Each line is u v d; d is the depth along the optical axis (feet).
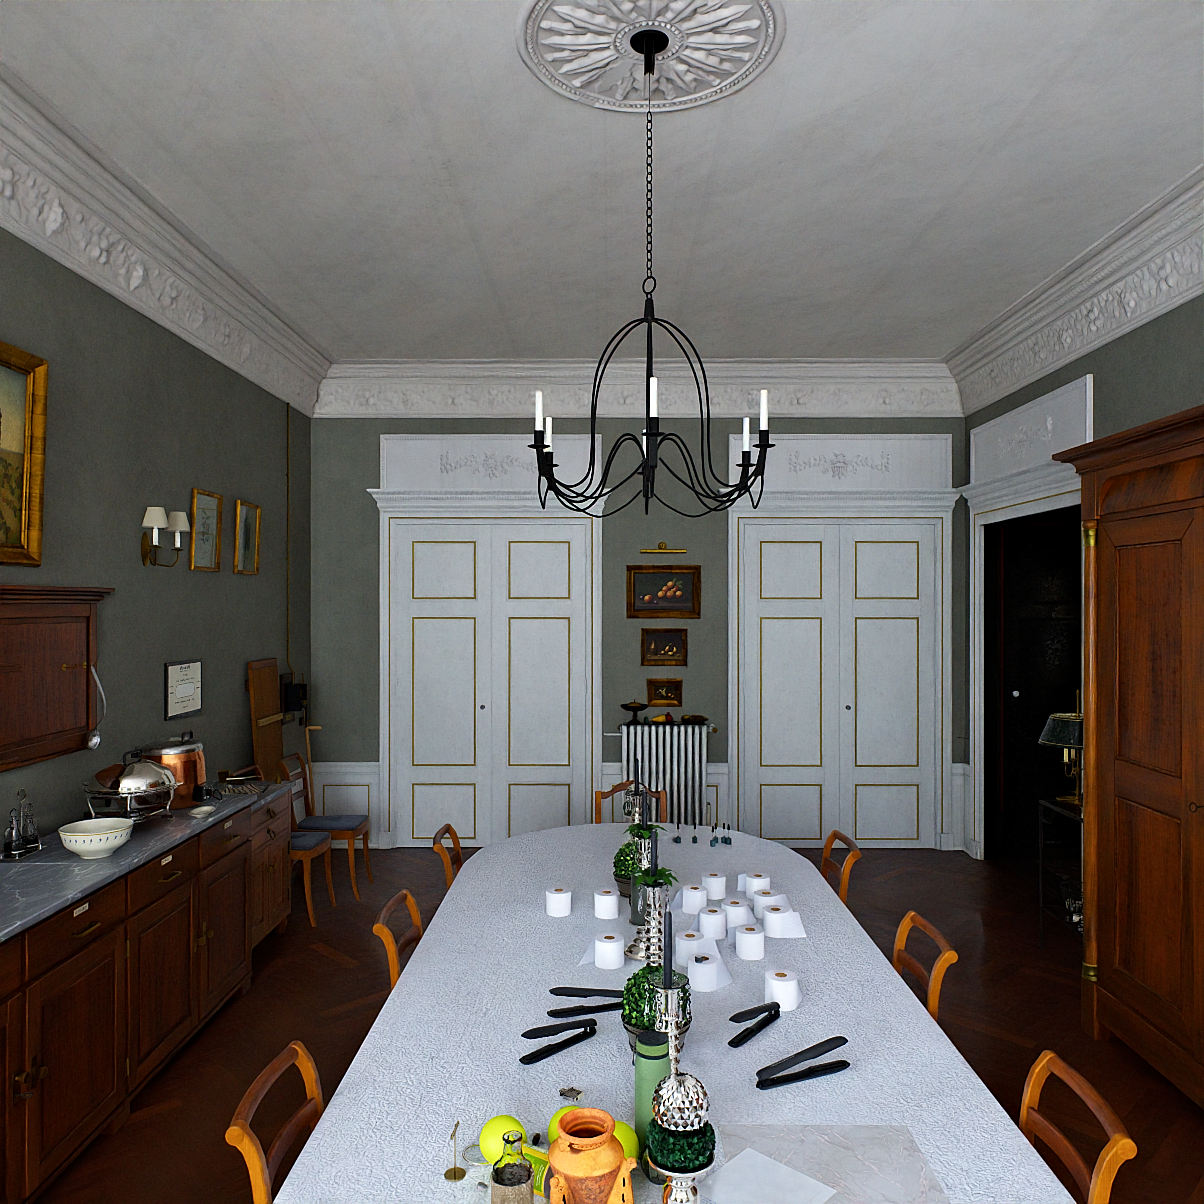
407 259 16.031
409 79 10.525
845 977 9.402
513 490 23.188
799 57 10.099
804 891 12.190
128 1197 9.714
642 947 9.918
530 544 23.558
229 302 17.330
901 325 19.830
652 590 23.441
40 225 12.186
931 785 23.464
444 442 23.493
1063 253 15.754
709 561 23.496
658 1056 6.287
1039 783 23.450
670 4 9.176
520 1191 5.315
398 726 23.561
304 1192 5.960
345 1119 6.801
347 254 15.804
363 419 23.557
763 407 9.108
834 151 12.197
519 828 23.551
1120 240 14.988
